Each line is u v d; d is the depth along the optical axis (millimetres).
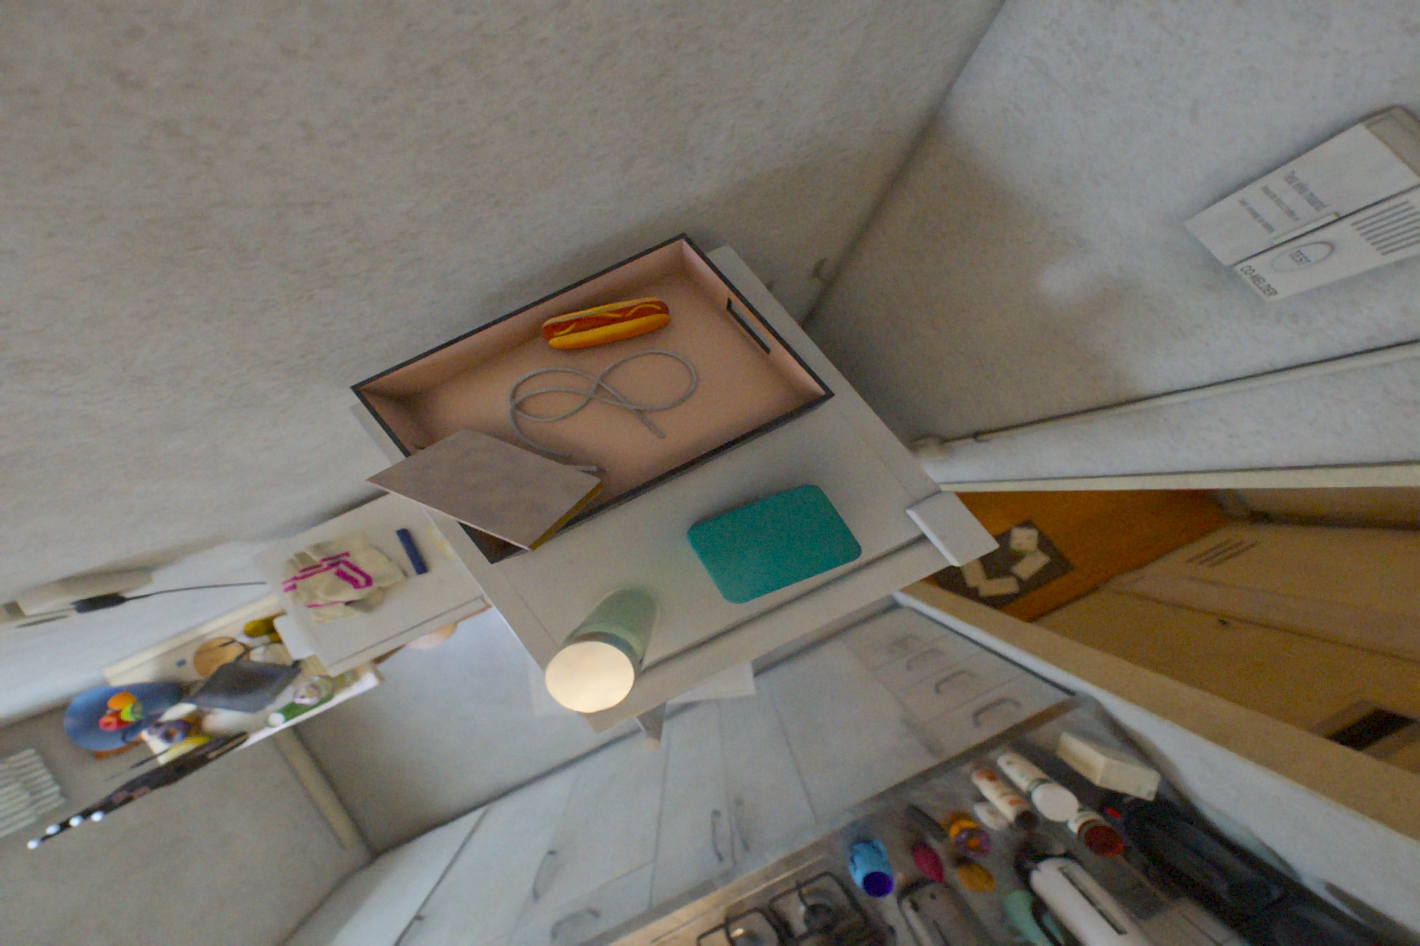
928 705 1060
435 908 1144
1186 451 377
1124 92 263
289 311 266
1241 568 1489
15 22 125
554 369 340
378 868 1476
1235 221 244
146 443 324
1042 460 530
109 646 835
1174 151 262
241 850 1353
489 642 1722
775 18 223
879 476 341
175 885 1201
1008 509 1779
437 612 602
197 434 340
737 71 243
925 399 649
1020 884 806
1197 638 1291
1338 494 1380
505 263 308
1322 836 564
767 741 1204
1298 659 1094
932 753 912
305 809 1556
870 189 436
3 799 1047
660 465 335
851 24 246
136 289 213
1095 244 329
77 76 140
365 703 1697
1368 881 549
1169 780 817
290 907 1359
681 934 792
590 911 892
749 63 241
